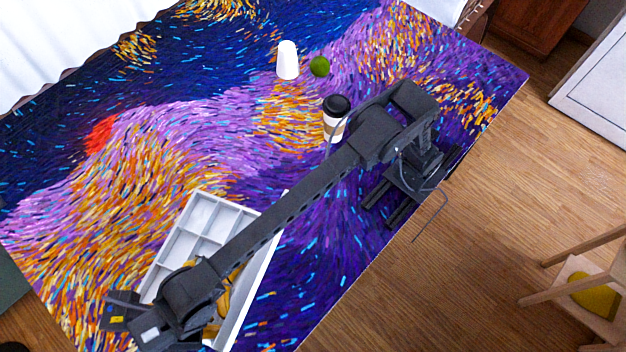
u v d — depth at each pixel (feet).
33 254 3.365
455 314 5.654
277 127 3.993
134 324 1.838
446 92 4.214
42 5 3.684
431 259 6.036
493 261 6.020
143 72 4.339
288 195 1.890
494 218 6.353
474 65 4.400
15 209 3.563
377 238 3.446
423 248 6.117
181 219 2.904
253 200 3.614
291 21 4.719
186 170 3.759
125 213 3.549
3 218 3.521
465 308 5.693
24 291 5.435
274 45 4.531
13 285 5.177
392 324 5.591
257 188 3.671
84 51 4.364
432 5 6.508
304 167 3.777
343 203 3.602
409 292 5.802
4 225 3.489
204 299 1.757
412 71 4.352
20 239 3.428
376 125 1.888
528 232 6.240
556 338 5.493
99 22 4.245
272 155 3.839
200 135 3.946
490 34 8.330
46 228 3.478
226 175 3.734
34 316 5.614
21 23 3.687
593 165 6.824
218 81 4.276
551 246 6.131
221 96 4.179
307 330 3.090
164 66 4.380
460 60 4.434
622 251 4.010
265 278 3.280
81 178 3.716
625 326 4.837
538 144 7.025
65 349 5.411
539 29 7.432
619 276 3.888
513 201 6.495
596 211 6.412
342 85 4.253
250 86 4.244
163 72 4.338
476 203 6.478
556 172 6.755
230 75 4.317
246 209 2.935
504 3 7.568
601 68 6.294
